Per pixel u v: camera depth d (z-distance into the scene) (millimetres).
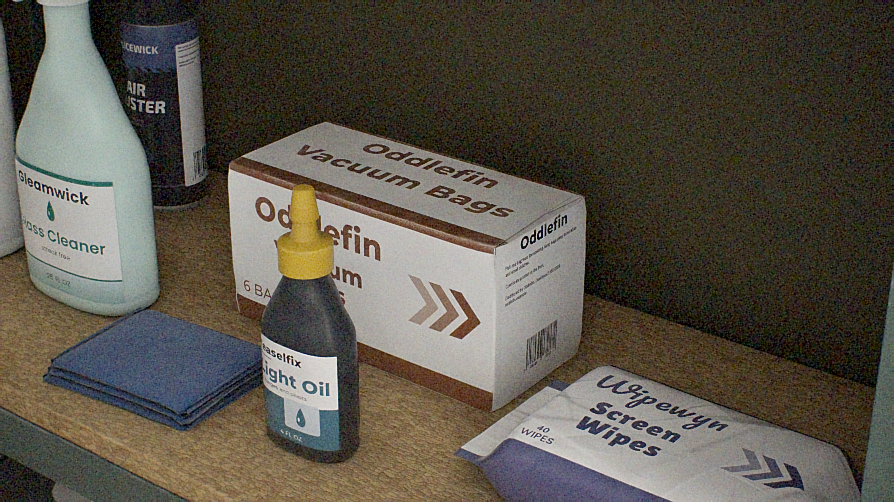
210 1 1179
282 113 1172
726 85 930
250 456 850
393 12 1071
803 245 936
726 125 940
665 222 992
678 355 952
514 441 784
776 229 943
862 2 859
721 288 983
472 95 1053
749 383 922
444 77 1063
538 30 1001
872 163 889
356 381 832
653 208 994
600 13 968
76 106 945
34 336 971
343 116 1134
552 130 1022
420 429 875
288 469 839
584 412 799
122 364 906
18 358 946
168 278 1045
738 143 939
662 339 970
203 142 1144
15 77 1364
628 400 810
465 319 875
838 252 923
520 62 1019
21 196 999
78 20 938
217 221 1128
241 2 1158
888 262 905
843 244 919
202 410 880
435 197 906
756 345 981
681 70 946
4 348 957
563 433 783
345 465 842
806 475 748
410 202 900
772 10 895
